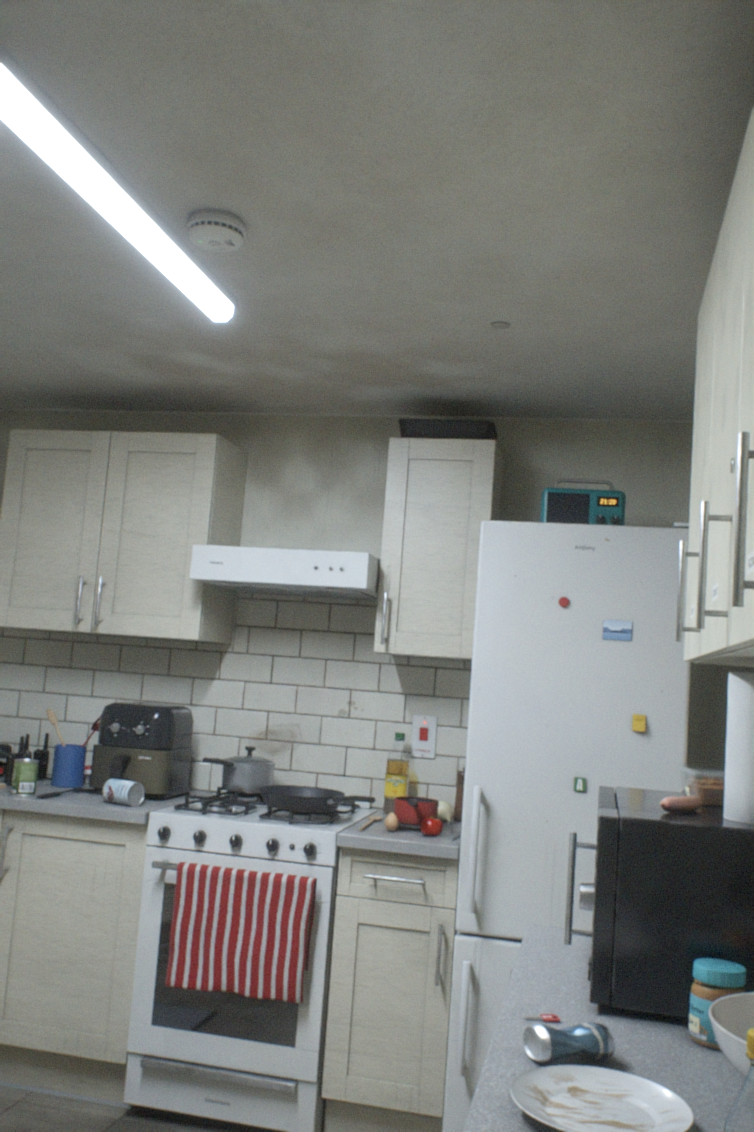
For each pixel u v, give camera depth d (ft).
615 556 9.367
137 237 7.076
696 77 5.137
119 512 11.755
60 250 7.971
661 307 8.238
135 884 10.301
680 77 5.147
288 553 10.783
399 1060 9.583
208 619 11.633
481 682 9.490
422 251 7.490
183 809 10.368
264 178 6.542
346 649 12.079
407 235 7.236
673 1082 4.141
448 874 9.662
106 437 11.902
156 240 7.213
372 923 9.759
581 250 7.273
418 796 11.700
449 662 11.802
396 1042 9.608
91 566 11.750
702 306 6.592
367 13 4.826
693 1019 4.634
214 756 12.267
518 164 6.130
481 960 9.200
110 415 13.103
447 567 10.900
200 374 11.158
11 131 6.180
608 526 9.419
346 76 5.351
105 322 9.633
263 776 11.372
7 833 10.660
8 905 10.564
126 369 11.175
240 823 10.068
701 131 5.626
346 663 12.060
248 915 9.738
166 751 11.087
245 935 9.722
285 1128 9.644
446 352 9.781
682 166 6.014
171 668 12.513
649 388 10.462
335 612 12.159
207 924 9.782
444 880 9.689
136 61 5.355
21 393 12.579
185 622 11.427
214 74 5.421
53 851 10.557
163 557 11.603
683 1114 3.692
